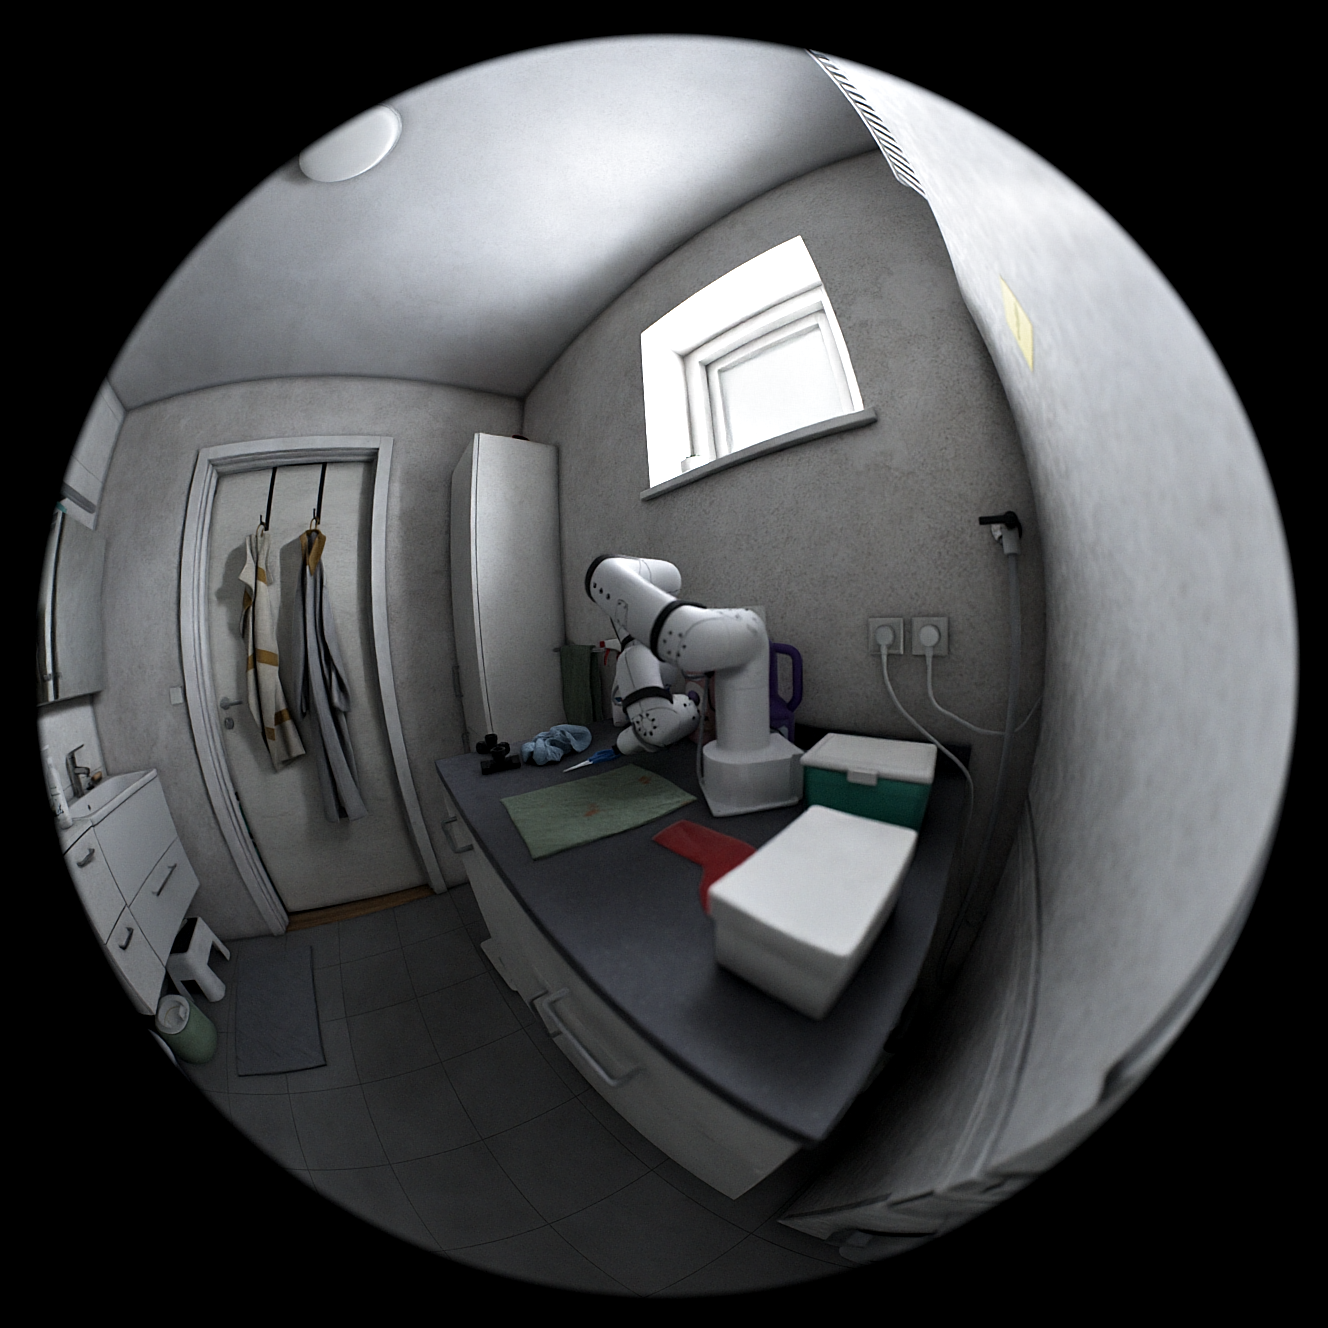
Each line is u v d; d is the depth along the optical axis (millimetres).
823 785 405
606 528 1122
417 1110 324
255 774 879
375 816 1253
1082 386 88
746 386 943
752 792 481
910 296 364
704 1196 205
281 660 983
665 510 923
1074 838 156
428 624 1368
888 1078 426
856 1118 350
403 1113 293
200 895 473
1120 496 92
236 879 654
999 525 391
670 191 454
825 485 608
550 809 517
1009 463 359
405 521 1251
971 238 104
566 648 1243
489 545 1158
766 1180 231
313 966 675
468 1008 759
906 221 269
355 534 1160
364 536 1188
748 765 477
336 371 839
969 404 376
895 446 495
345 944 862
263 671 854
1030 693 395
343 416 953
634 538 1028
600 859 393
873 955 209
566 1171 264
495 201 387
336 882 1084
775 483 684
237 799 873
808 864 239
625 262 757
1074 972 73
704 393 1007
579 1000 278
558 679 1380
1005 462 364
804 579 676
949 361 371
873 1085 435
